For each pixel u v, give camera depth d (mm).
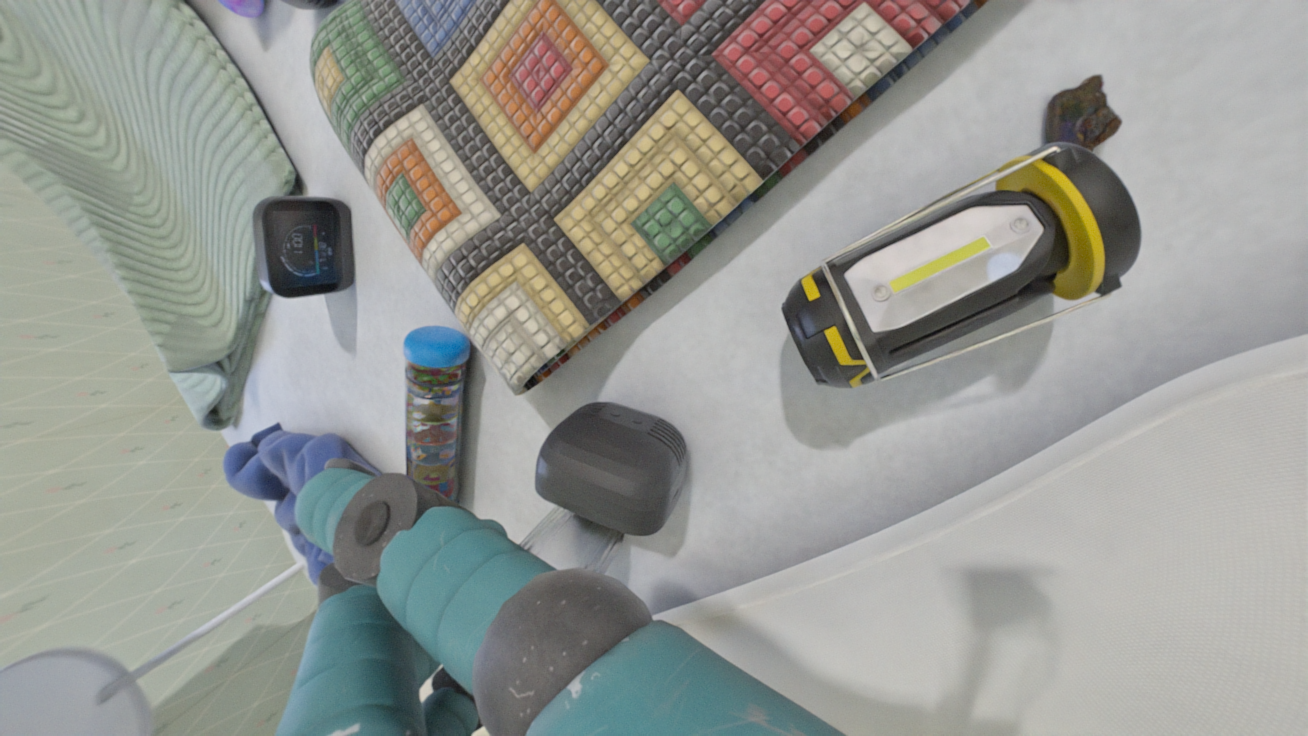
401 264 335
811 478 264
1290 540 103
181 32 329
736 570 303
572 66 216
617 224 232
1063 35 152
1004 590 143
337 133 259
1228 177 147
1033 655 131
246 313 428
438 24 233
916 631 160
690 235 220
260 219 275
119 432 575
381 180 245
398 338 361
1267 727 103
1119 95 151
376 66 237
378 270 348
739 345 254
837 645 180
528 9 214
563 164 234
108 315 632
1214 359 164
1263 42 137
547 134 233
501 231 243
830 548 271
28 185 513
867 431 242
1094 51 150
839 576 207
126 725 409
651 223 225
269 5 311
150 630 507
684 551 314
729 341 256
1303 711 100
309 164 343
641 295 258
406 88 241
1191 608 108
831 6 165
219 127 348
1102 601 121
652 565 331
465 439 364
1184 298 162
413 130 241
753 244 234
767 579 257
